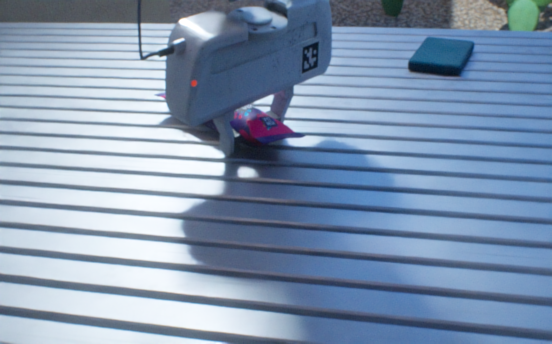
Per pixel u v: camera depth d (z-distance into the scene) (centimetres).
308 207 65.2
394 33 110.9
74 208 67.7
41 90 95.9
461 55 95.8
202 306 53.2
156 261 58.8
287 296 53.8
